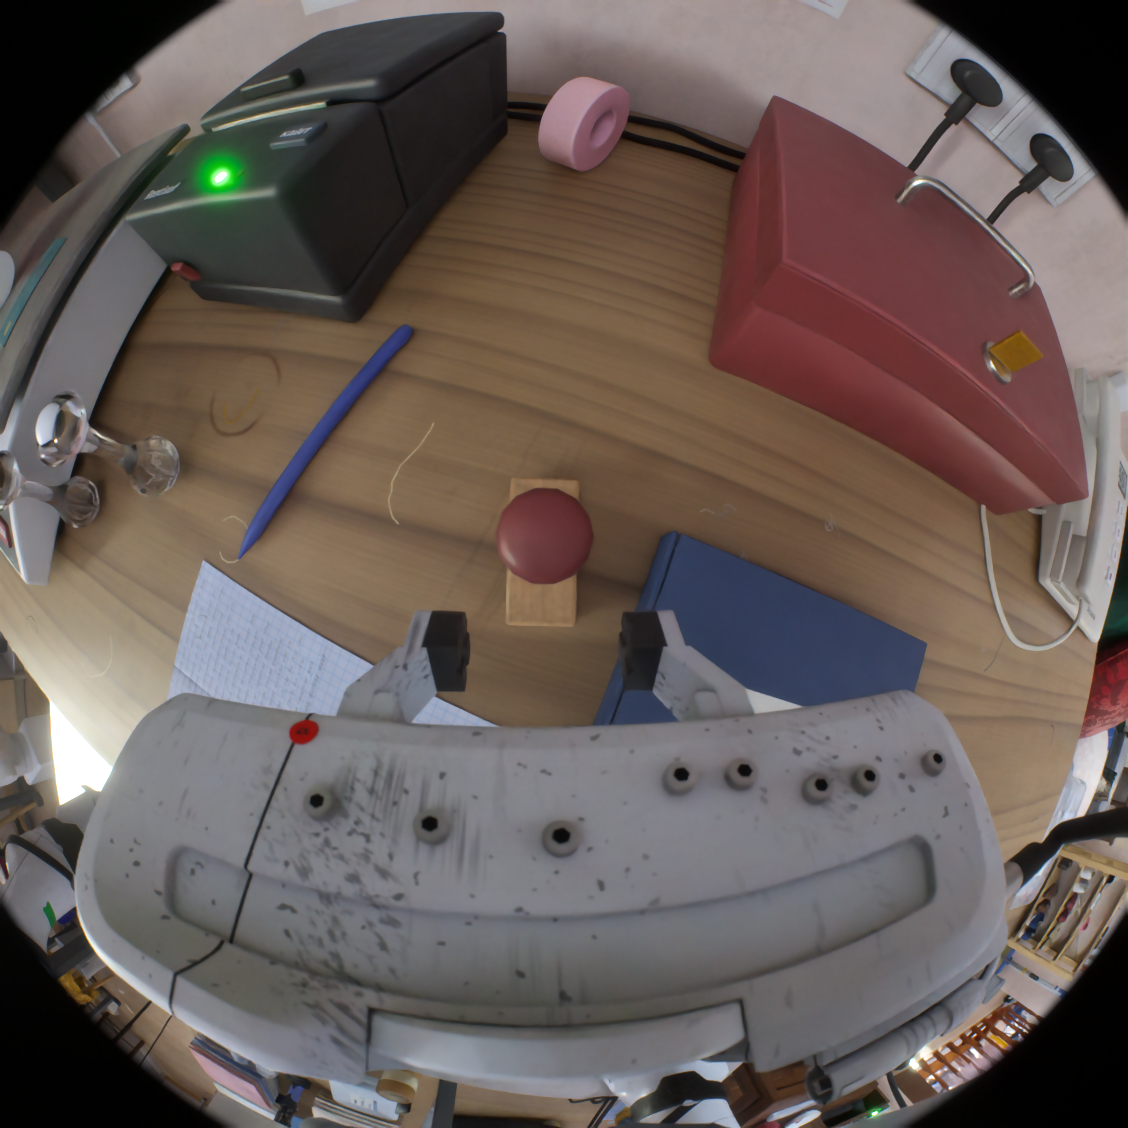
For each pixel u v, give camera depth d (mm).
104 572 178
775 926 50
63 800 300
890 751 74
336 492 193
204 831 53
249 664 182
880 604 206
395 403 198
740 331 172
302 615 187
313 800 62
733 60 157
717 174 225
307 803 61
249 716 78
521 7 137
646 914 55
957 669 208
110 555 179
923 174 175
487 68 136
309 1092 496
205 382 192
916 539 211
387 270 189
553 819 67
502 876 58
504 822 66
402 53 91
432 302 203
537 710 191
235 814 58
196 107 170
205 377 192
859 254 124
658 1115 195
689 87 199
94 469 181
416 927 51
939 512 214
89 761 319
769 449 208
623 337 207
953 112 89
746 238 170
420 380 199
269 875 51
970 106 72
